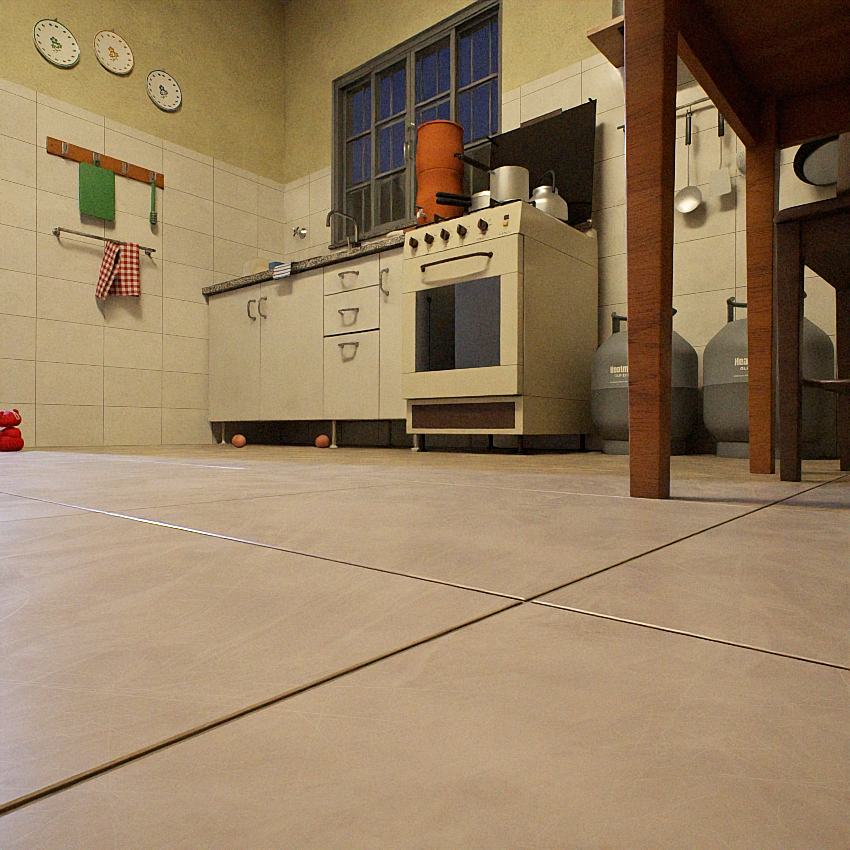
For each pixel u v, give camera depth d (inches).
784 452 40.81
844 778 5.90
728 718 7.08
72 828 5.12
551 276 86.63
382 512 24.59
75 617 10.82
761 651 9.37
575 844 4.92
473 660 8.80
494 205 84.24
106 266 119.56
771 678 8.24
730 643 9.66
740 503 28.13
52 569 14.51
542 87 108.53
